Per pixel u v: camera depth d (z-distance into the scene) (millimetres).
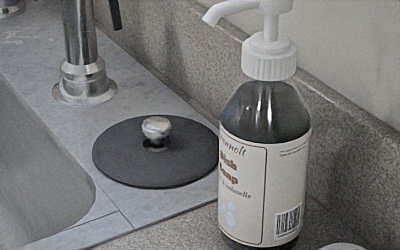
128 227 579
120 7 824
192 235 576
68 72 721
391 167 523
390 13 505
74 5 690
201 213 598
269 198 522
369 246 566
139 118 697
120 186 621
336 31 556
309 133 515
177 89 758
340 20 549
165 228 583
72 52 715
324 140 579
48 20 883
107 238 569
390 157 521
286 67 489
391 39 510
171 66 760
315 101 575
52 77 772
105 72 739
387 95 529
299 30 593
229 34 653
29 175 775
